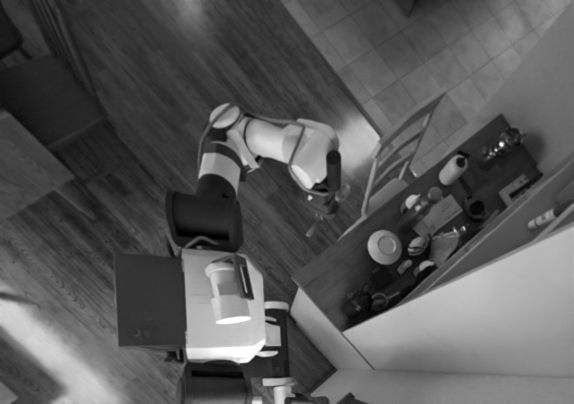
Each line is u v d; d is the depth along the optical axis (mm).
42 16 1118
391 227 1275
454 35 2244
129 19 1760
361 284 1241
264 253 1905
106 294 1706
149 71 1778
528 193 810
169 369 1770
